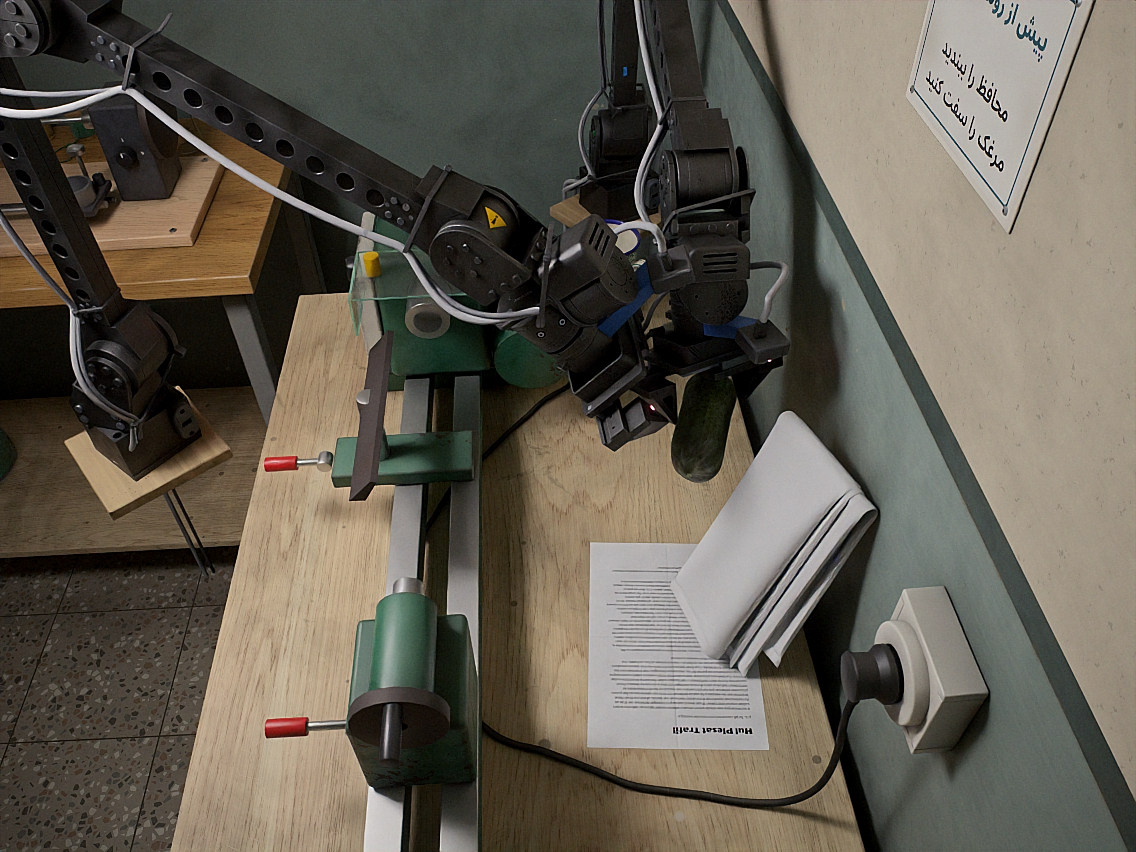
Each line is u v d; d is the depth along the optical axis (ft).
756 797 2.615
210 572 6.612
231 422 6.980
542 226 2.568
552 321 2.526
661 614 3.065
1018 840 1.781
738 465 3.544
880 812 2.558
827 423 2.865
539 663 2.940
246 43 5.508
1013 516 1.752
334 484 3.139
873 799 2.611
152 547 6.160
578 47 5.673
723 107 4.055
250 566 3.229
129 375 3.135
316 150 2.349
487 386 3.888
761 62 3.377
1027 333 1.665
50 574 6.610
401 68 5.691
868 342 2.473
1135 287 1.350
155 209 4.823
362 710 2.030
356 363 4.007
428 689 2.123
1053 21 1.500
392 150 6.083
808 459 2.619
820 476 2.572
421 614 2.239
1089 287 1.466
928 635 1.976
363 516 3.387
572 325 2.560
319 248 6.585
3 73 2.484
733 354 2.930
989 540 1.853
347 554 3.263
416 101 5.852
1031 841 1.731
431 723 2.093
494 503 3.424
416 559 2.940
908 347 2.209
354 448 3.208
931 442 2.108
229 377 7.390
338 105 5.833
